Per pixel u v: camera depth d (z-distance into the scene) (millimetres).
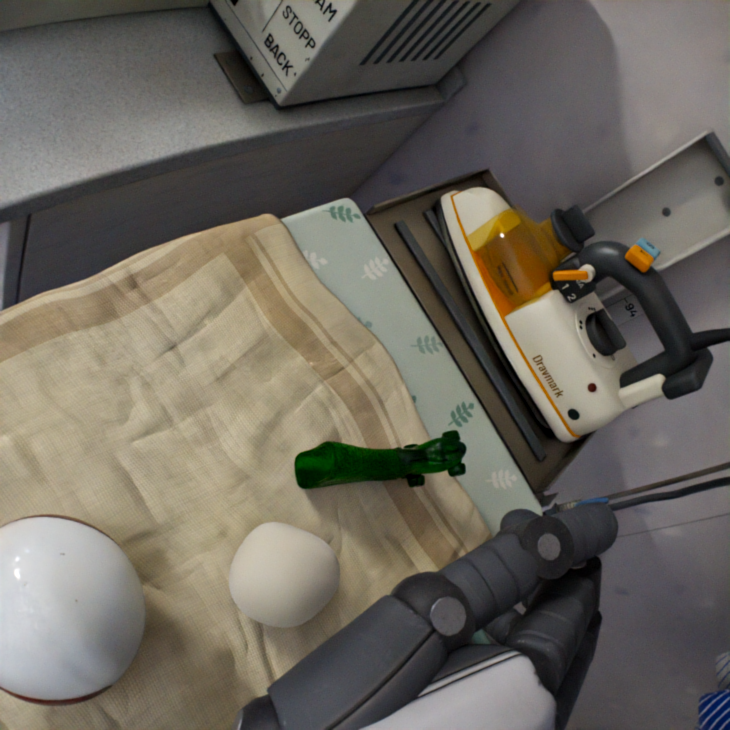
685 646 881
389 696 160
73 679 218
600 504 229
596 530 220
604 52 622
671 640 897
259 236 449
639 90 615
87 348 349
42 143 438
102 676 229
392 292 511
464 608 188
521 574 200
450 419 498
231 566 332
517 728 162
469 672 173
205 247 419
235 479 374
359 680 162
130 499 335
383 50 582
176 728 298
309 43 519
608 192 696
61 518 255
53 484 312
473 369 545
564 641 191
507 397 552
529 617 205
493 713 162
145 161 489
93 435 334
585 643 230
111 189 494
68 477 318
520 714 164
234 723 167
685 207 632
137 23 534
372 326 486
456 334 548
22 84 443
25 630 209
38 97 448
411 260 549
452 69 747
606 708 1075
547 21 649
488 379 552
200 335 396
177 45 553
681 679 912
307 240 479
